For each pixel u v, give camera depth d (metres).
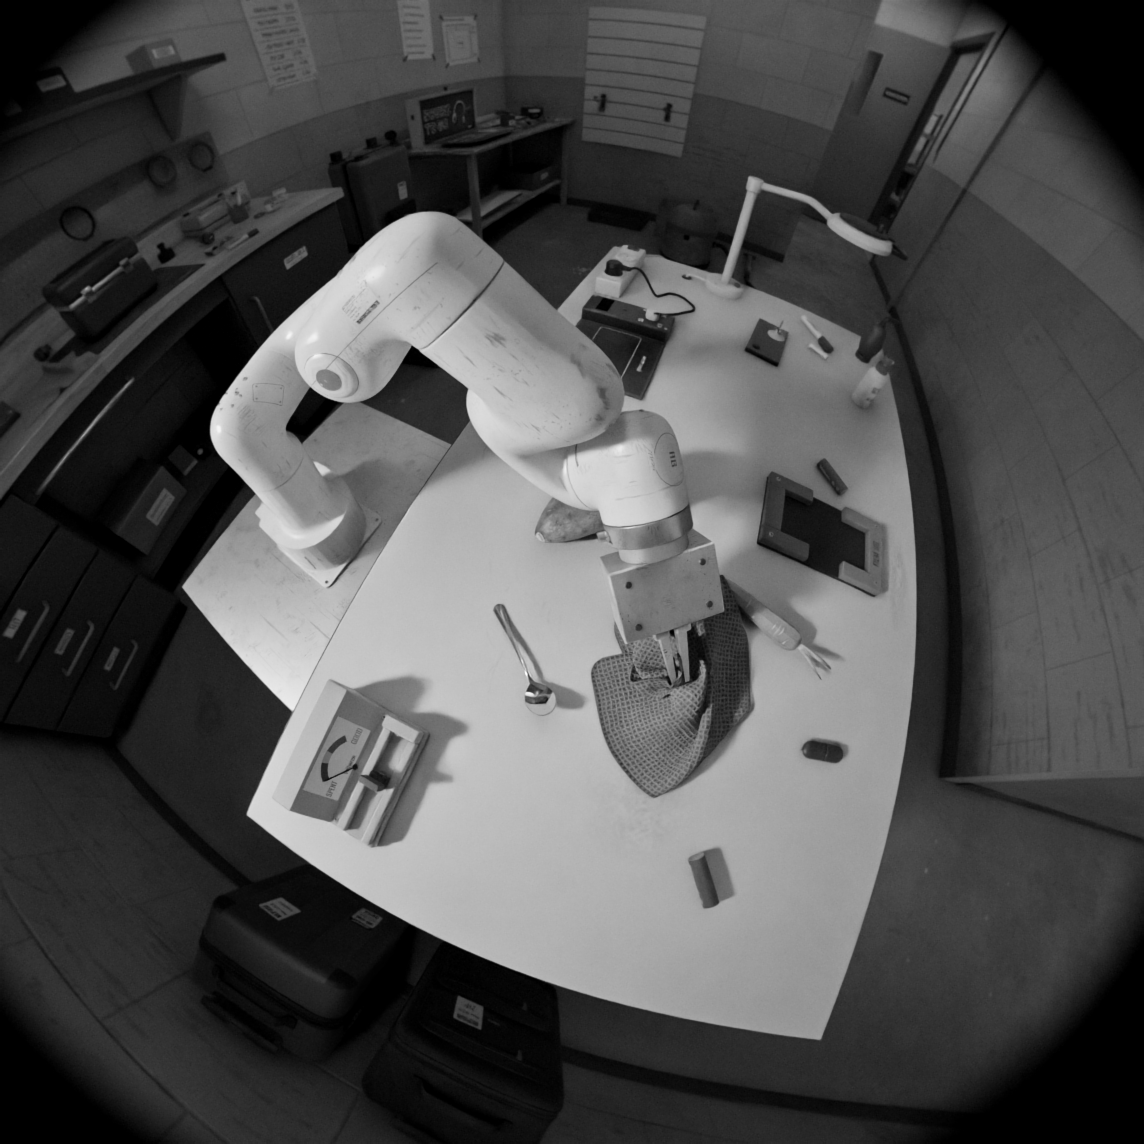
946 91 2.356
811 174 1.914
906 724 0.427
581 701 0.454
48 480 0.629
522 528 0.544
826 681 0.458
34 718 0.700
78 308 0.629
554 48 1.740
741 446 0.614
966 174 1.397
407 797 0.404
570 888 0.365
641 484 0.321
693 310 0.774
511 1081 0.425
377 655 0.471
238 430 0.337
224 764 1.094
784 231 2.386
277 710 1.191
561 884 0.367
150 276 0.777
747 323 0.776
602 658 0.472
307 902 0.712
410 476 0.633
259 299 1.080
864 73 1.982
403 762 0.397
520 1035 0.547
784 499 0.566
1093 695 0.605
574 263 2.349
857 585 0.504
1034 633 0.869
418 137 1.585
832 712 0.441
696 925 0.341
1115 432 0.662
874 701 0.443
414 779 0.413
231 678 1.225
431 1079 0.412
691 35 1.430
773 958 0.314
